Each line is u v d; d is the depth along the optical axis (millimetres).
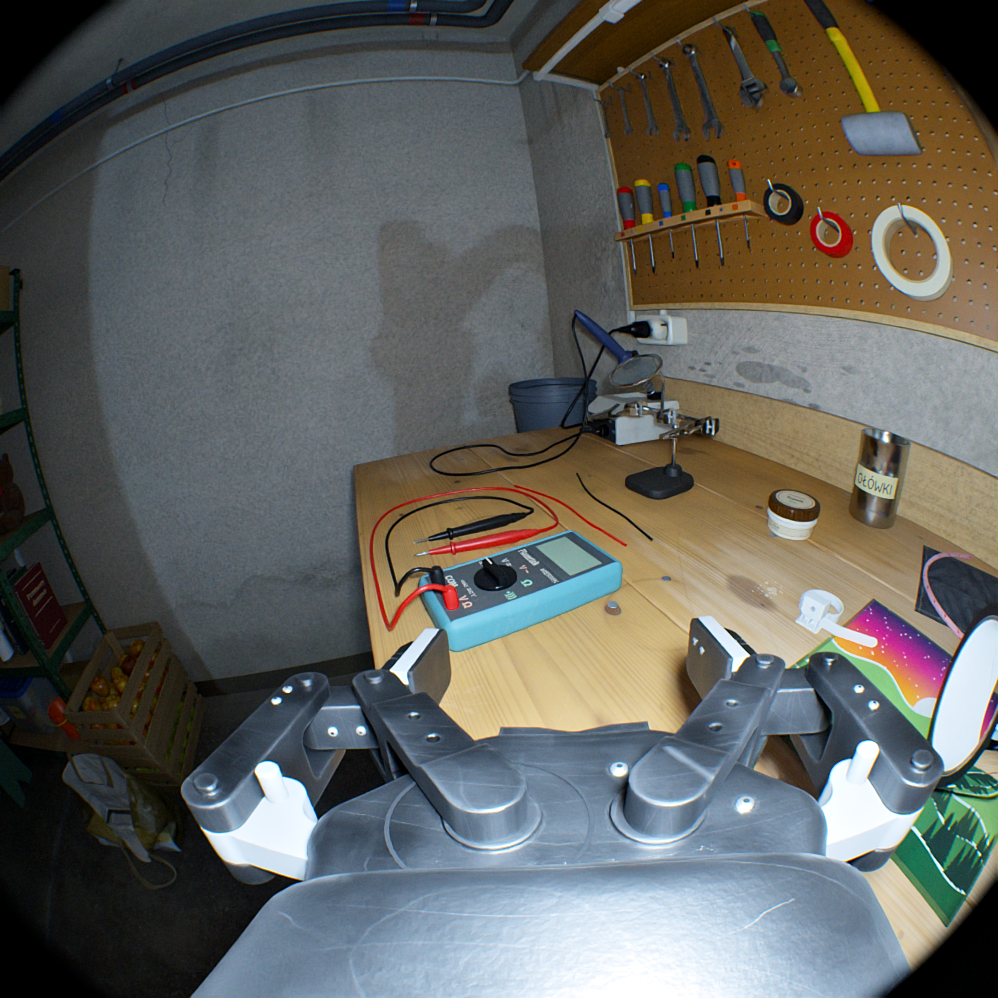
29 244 469
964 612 170
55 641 721
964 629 156
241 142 705
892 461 299
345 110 769
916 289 210
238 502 1110
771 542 354
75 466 848
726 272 536
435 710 75
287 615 1284
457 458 716
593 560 323
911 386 302
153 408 918
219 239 819
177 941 325
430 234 1022
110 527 960
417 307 1094
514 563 332
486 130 924
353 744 93
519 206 1060
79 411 805
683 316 701
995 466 189
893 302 275
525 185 1036
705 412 695
